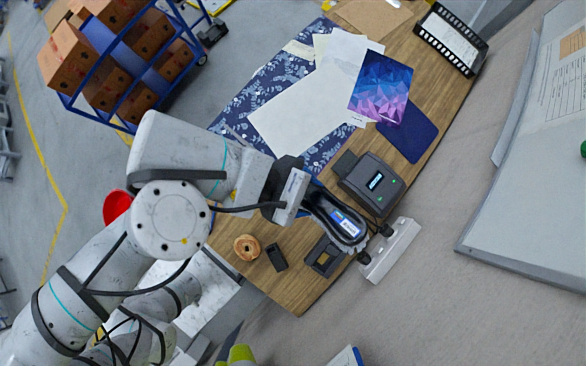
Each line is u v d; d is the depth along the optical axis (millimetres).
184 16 1729
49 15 1558
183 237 244
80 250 234
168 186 245
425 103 808
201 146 282
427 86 812
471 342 206
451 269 348
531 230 220
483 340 192
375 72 811
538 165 263
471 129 619
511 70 532
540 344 118
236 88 1689
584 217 138
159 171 239
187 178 263
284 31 1713
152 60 1171
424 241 494
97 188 1655
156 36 1095
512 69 527
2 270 1596
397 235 559
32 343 120
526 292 180
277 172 400
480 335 202
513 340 154
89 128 1682
